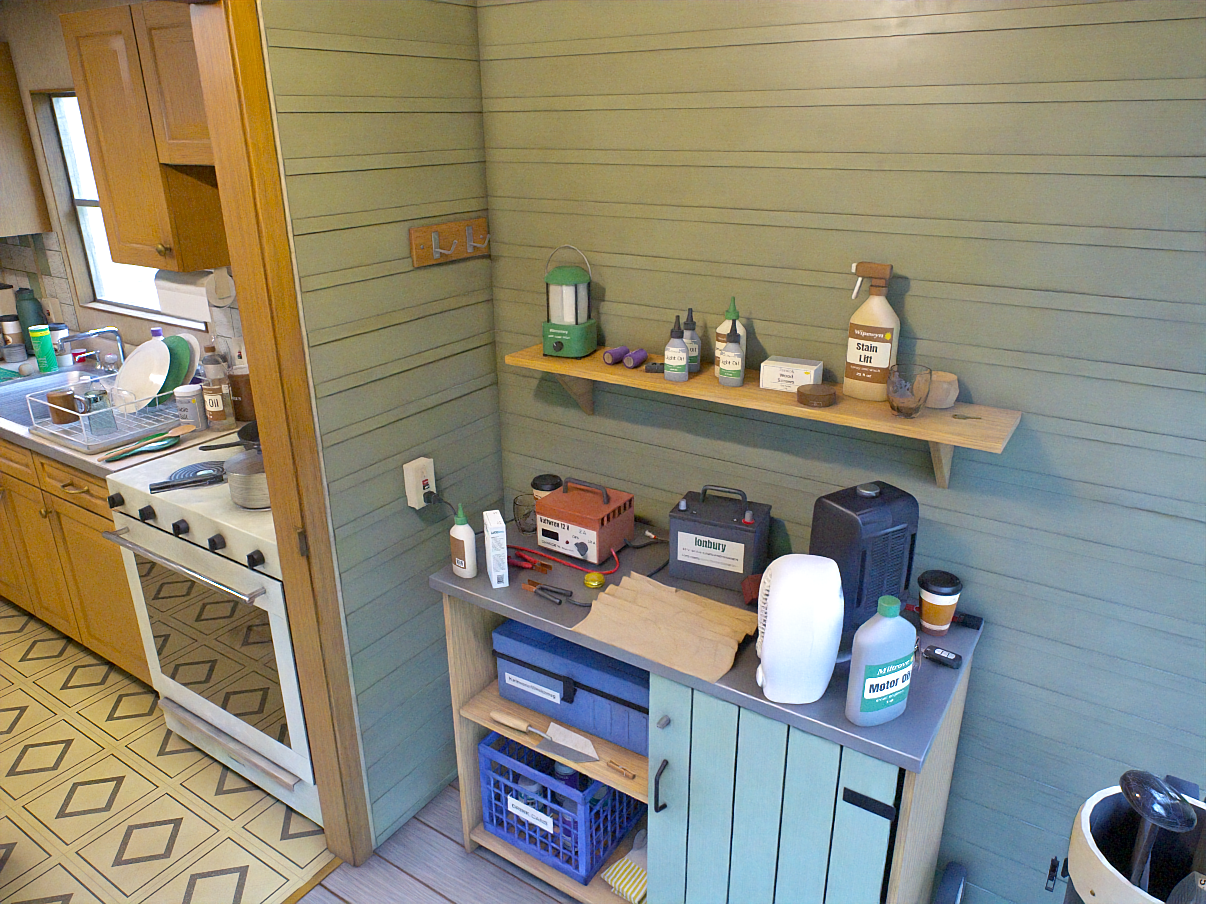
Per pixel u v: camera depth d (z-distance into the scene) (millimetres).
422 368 2086
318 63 1683
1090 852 1147
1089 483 1578
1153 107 1359
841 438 1823
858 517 1537
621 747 1964
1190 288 1404
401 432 2068
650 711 1698
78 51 2408
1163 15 1315
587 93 1914
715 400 1745
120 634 2791
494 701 2124
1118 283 1458
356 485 1979
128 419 2724
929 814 1696
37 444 2645
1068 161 1442
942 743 1650
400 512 2118
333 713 2054
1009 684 1782
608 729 1964
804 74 1641
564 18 1889
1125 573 1593
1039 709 1766
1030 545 1675
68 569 2866
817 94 1635
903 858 1494
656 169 1876
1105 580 1617
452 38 1962
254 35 1551
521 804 2123
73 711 2836
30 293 3542
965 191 1547
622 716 1930
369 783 2215
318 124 1709
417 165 1943
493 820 2270
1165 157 1367
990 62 1464
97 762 2608
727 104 1739
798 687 1501
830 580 1464
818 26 1597
